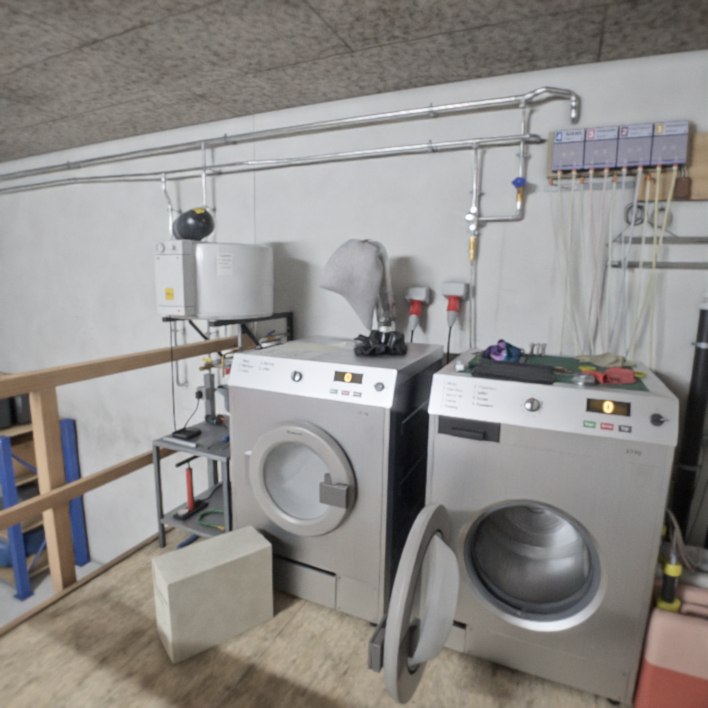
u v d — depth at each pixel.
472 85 2.240
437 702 1.421
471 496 1.492
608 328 2.139
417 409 1.883
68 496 1.847
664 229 1.911
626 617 1.336
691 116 1.885
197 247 2.186
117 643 1.627
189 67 2.136
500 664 1.569
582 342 2.196
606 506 1.321
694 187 1.887
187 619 1.554
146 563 2.105
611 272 2.101
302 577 1.839
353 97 2.501
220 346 2.691
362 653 1.617
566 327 2.217
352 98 2.509
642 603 1.314
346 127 2.547
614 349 2.140
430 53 1.978
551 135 2.082
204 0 1.594
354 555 1.717
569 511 1.367
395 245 2.524
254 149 2.818
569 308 2.199
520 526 1.917
